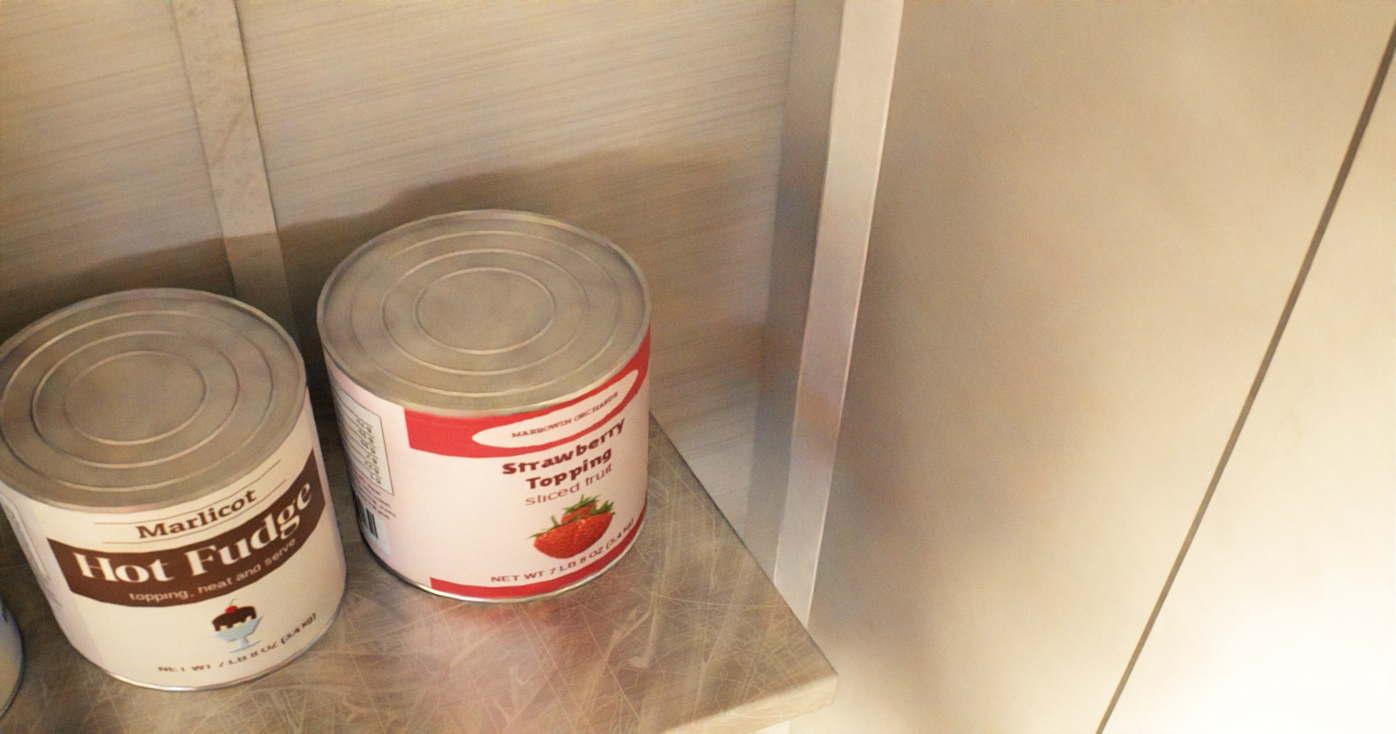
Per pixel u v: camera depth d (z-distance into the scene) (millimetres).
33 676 902
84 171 851
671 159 1014
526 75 923
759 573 969
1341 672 706
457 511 884
